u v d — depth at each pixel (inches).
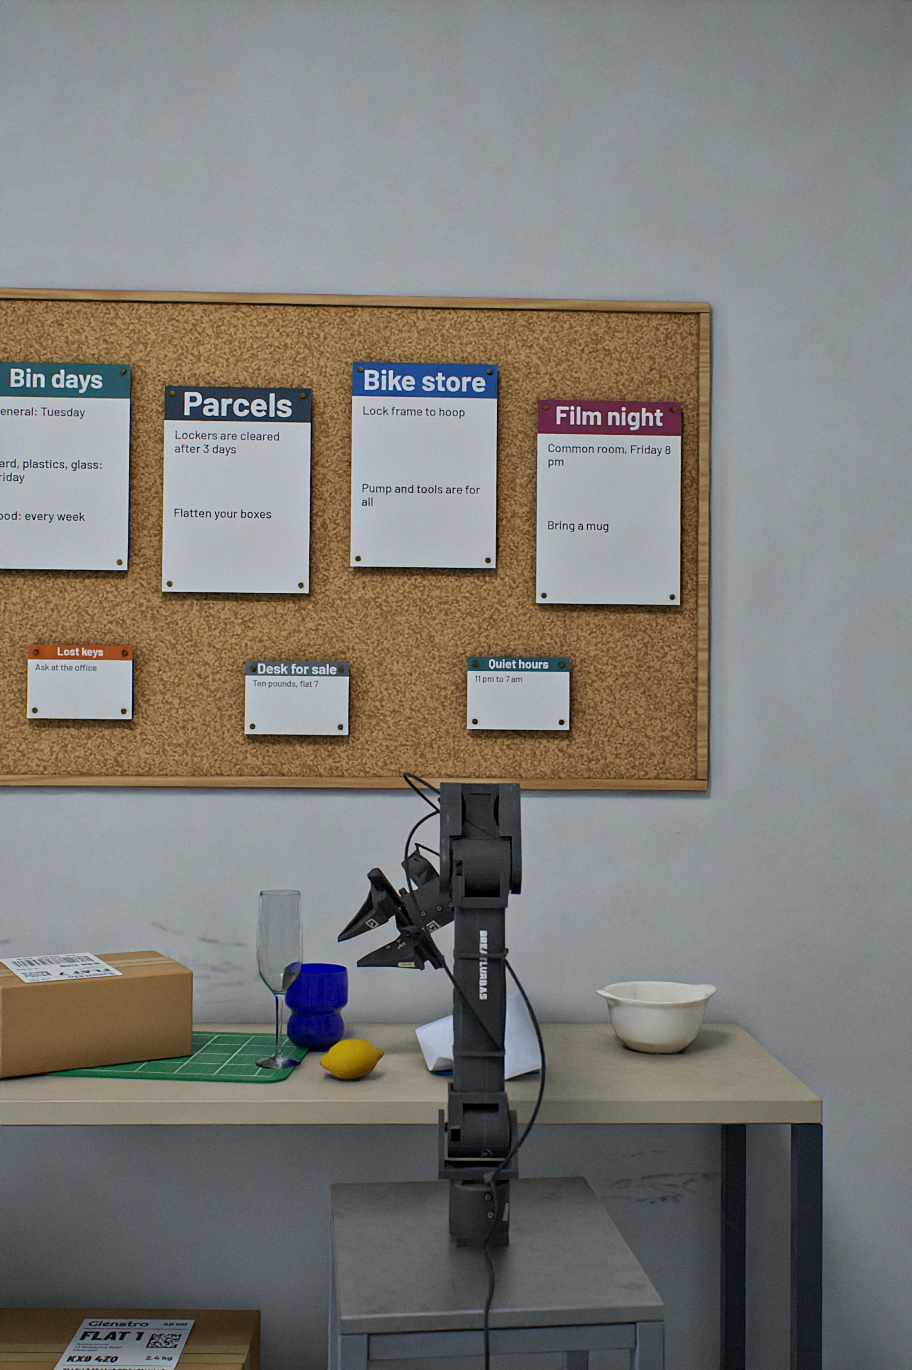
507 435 77.74
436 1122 61.40
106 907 76.59
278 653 76.96
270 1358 76.40
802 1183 61.98
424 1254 51.49
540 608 77.60
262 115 77.91
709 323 78.13
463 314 77.79
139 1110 60.90
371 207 78.04
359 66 78.19
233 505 76.45
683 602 77.92
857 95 79.29
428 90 78.31
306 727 76.34
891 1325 77.80
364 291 77.92
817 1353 61.84
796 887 78.14
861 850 78.33
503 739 77.35
